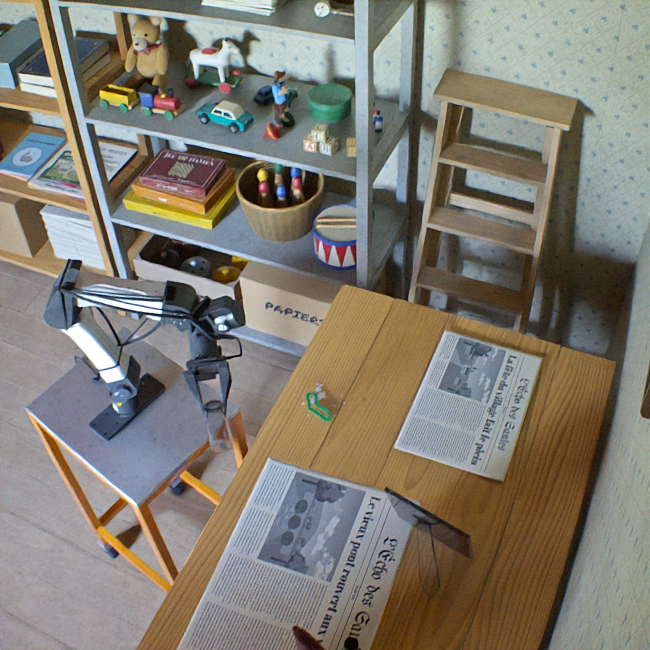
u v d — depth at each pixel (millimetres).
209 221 2680
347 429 1861
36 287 3327
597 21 2005
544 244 2642
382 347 2023
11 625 2311
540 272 2736
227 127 2353
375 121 2321
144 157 3007
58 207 3100
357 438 1844
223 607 1568
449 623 1533
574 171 2388
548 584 1579
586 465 1771
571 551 1771
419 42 2286
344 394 1929
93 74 2636
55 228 3145
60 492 2654
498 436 1825
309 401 1900
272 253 2627
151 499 1750
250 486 1764
